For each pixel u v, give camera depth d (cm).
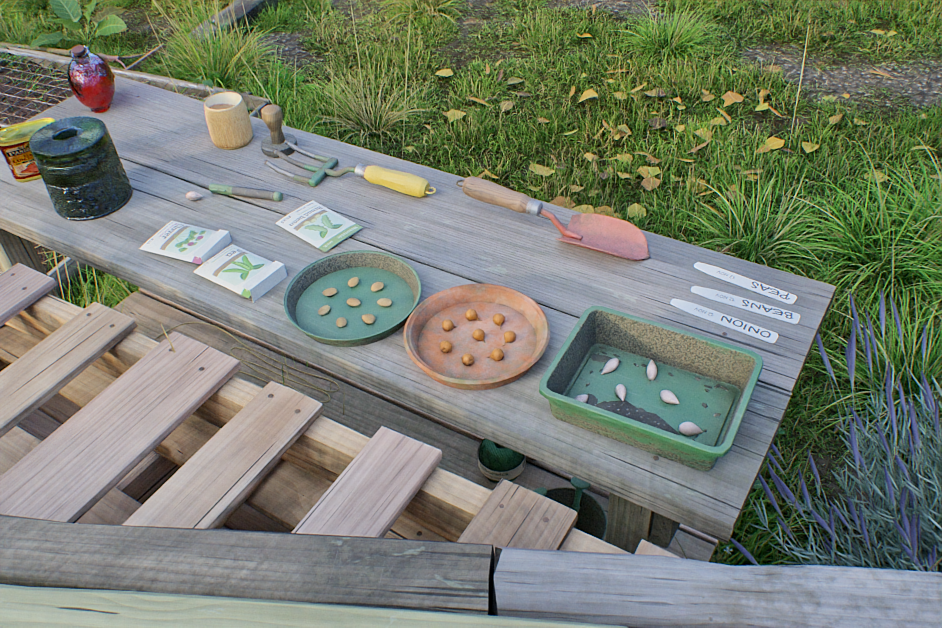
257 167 151.5
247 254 129.8
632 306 119.5
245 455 98.8
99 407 105.5
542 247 130.4
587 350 112.5
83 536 82.8
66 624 71.2
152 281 129.6
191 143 158.8
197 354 111.7
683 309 118.2
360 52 335.8
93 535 82.8
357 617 70.2
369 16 362.7
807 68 315.6
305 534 81.8
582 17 357.4
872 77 308.2
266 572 78.7
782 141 270.9
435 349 114.0
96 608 72.1
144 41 359.3
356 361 114.0
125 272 132.5
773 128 284.5
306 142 157.0
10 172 154.1
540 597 75.7
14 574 80.1
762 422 103.0
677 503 95.2
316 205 140.3
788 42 329.7
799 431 188.7
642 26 348.9
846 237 225.9
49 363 111.8
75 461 99.3
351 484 94.8
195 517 92.7
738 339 113.7
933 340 197.5
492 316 118.2
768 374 108.7
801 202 242.1
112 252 134.9
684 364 109.2
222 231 134.3
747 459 99.0
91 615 71.7
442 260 129.3
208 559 80.0
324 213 138.2
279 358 181.4
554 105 300.2
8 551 81.8
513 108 303.3
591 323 111.7
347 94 287.7
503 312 118.7
